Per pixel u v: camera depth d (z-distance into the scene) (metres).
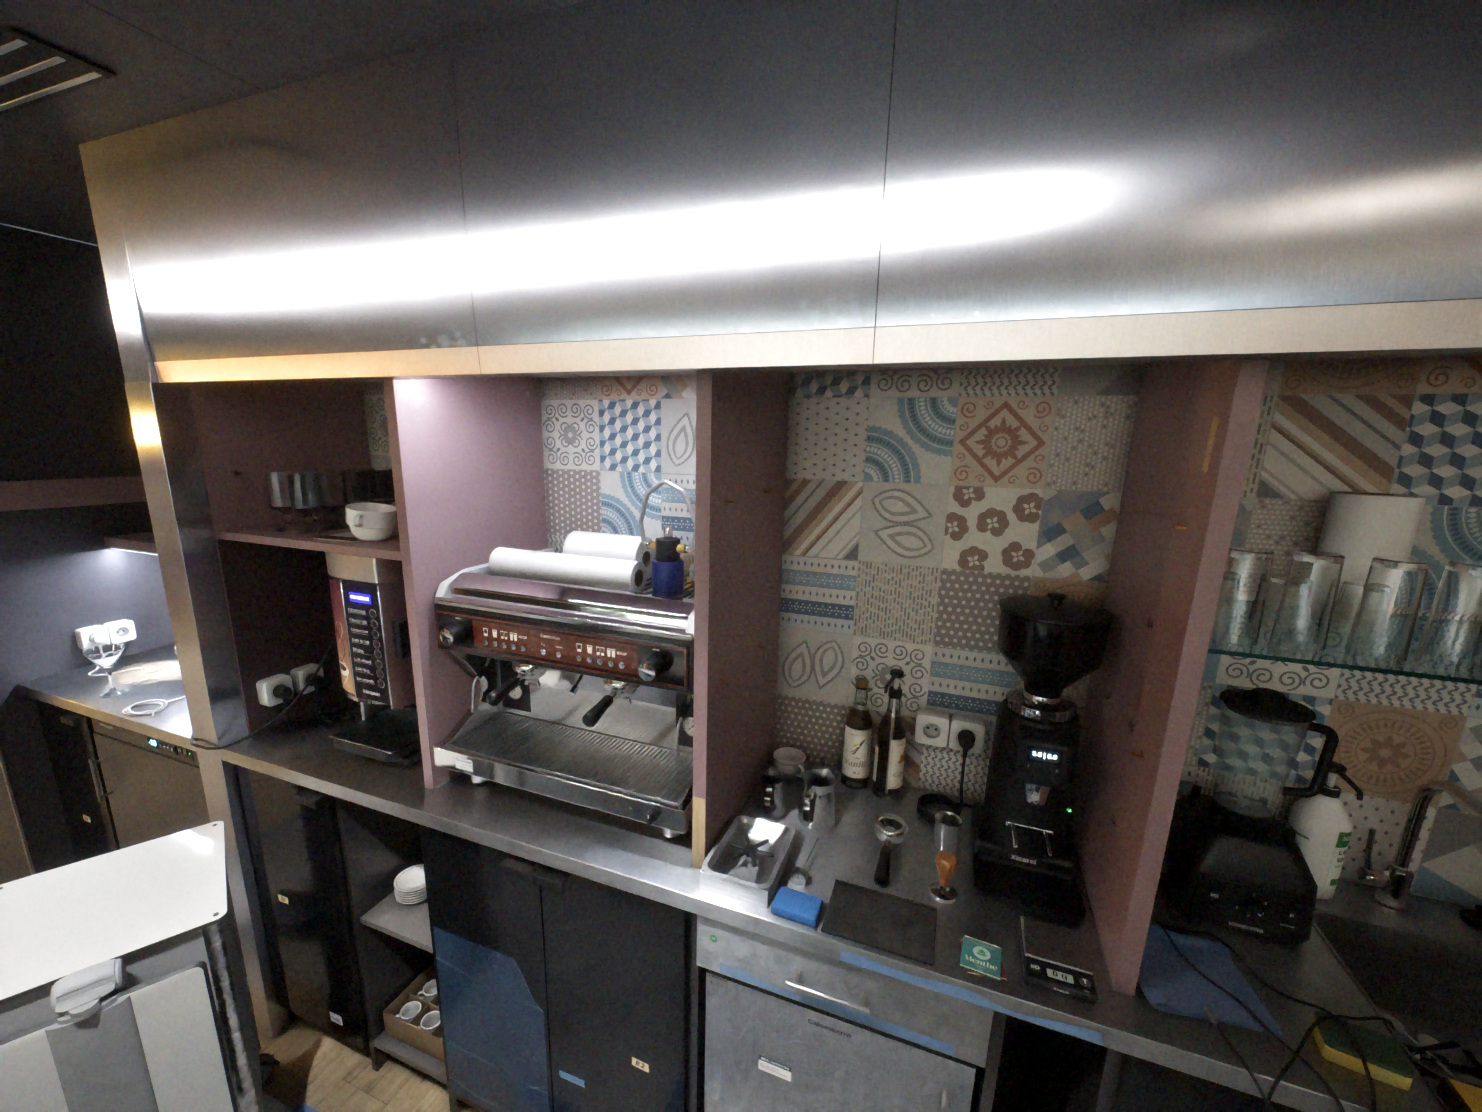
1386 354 0.727
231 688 1.760
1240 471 0.816
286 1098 1.808
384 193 1.142
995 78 0.763
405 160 1.109
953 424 1.396
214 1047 1.322
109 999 1.187
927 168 0.811
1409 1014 1.177
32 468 2.139
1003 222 0.794
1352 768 1.252
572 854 1.329
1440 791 1.127
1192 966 1.053
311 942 1.836
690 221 0.943
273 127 1.207
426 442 1.430
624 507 1.764
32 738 2.208
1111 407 1.278
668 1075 1.385
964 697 1.514
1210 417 0.872
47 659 2.224
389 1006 1.886
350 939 1.766
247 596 1.774
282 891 1.837
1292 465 1.188
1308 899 1.088
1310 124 0.669
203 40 1.042
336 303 1.248
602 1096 1.485
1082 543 1.349
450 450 1.499
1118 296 0.770
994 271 0.812
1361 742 1.237
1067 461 1.327
